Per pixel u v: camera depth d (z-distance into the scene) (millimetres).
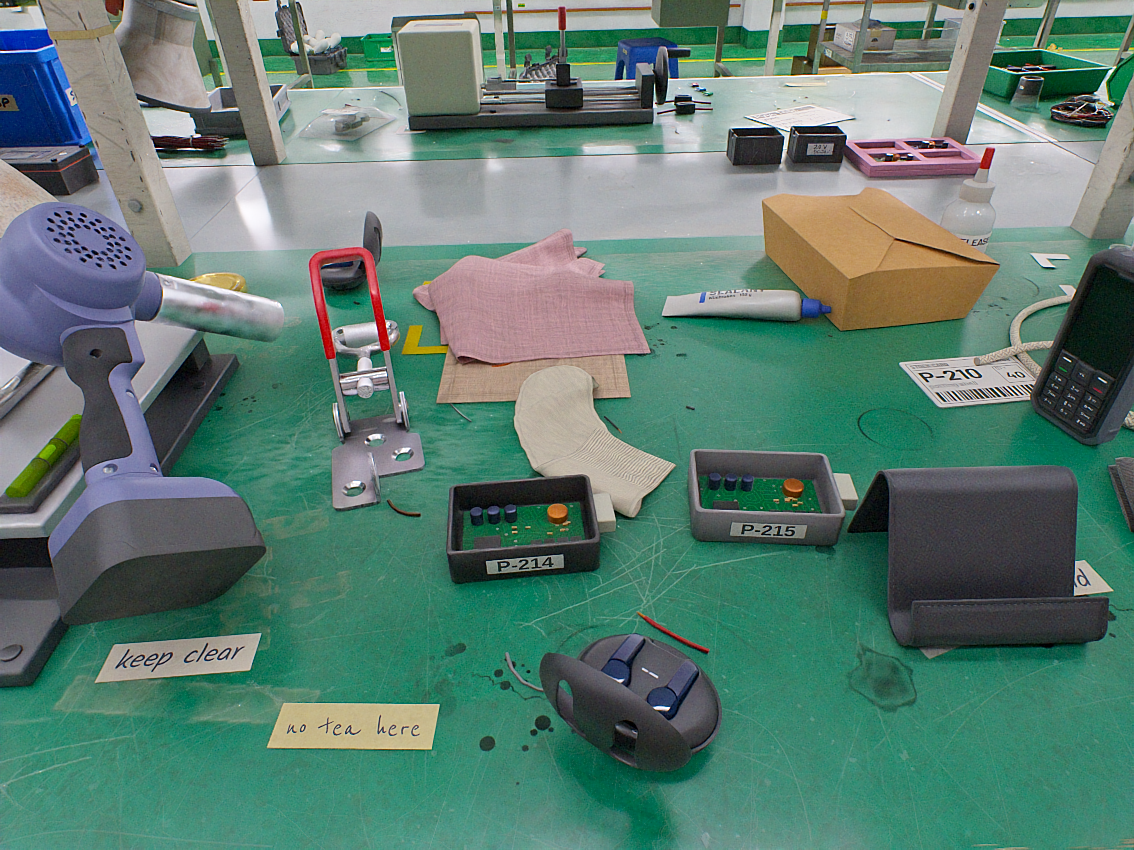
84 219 422
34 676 367
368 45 6002
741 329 647
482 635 385
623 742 317
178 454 511
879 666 365
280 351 632
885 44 3284
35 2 3462
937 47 3362
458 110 1202
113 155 712
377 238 698
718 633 383
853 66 3100
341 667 371
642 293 709
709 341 631
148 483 353
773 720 342
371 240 689
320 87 5271
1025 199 900
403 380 590
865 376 581
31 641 373
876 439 514
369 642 383
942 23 6354
